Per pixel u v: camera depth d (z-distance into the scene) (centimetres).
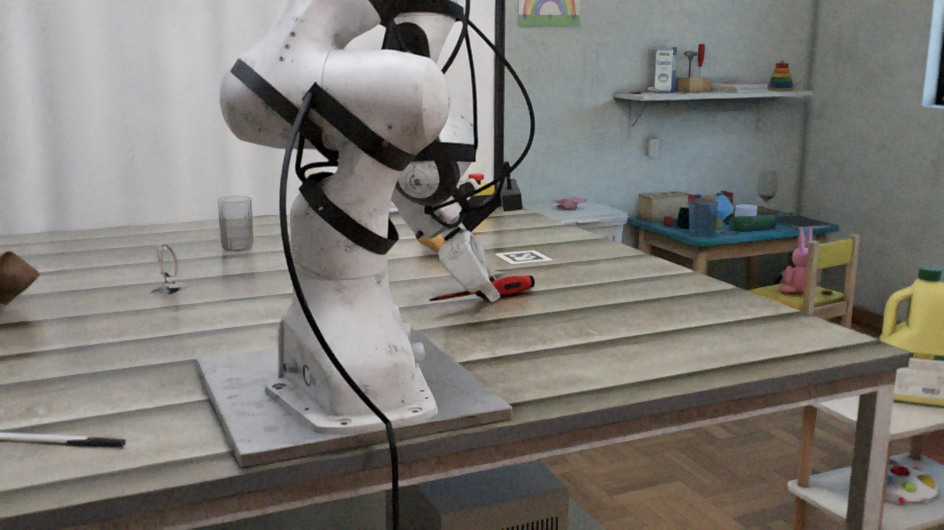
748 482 277.9
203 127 210.7
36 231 201.2
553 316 143.7
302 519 211.2
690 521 255.7
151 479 91.4
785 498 268.5
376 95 98.5
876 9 402.9
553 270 171.1
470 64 137.3
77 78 197.3
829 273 442.2
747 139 435.1
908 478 215.2
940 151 380.6
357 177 101.1
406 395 102.1
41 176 199.9
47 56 194.8
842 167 428.7
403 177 133.4
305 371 104.6
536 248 188.3
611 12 391.3
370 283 105.7
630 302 151.2
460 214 152.3
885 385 129.1
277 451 94.9
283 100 99.6
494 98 236.4
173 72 204.7
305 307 85.5
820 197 442.9
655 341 132.3
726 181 435.5
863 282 423.9
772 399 121.0
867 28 408.3
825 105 434.5
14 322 140.0
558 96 389.8
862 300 425.4
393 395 101.1
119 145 204.3
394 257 180.5
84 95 198.6
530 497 168.1
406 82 98.8
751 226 384.7
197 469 93.5
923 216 391.1
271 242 192.8
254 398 107.3
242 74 101.1
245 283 161.8
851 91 419.7
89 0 195.4
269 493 95.3
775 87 418.8
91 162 202.2
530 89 383.8
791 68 436.5
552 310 146.8
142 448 98.2
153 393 112.9
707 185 431.6
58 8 193.1
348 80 99.0
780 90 417.5
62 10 193.4
